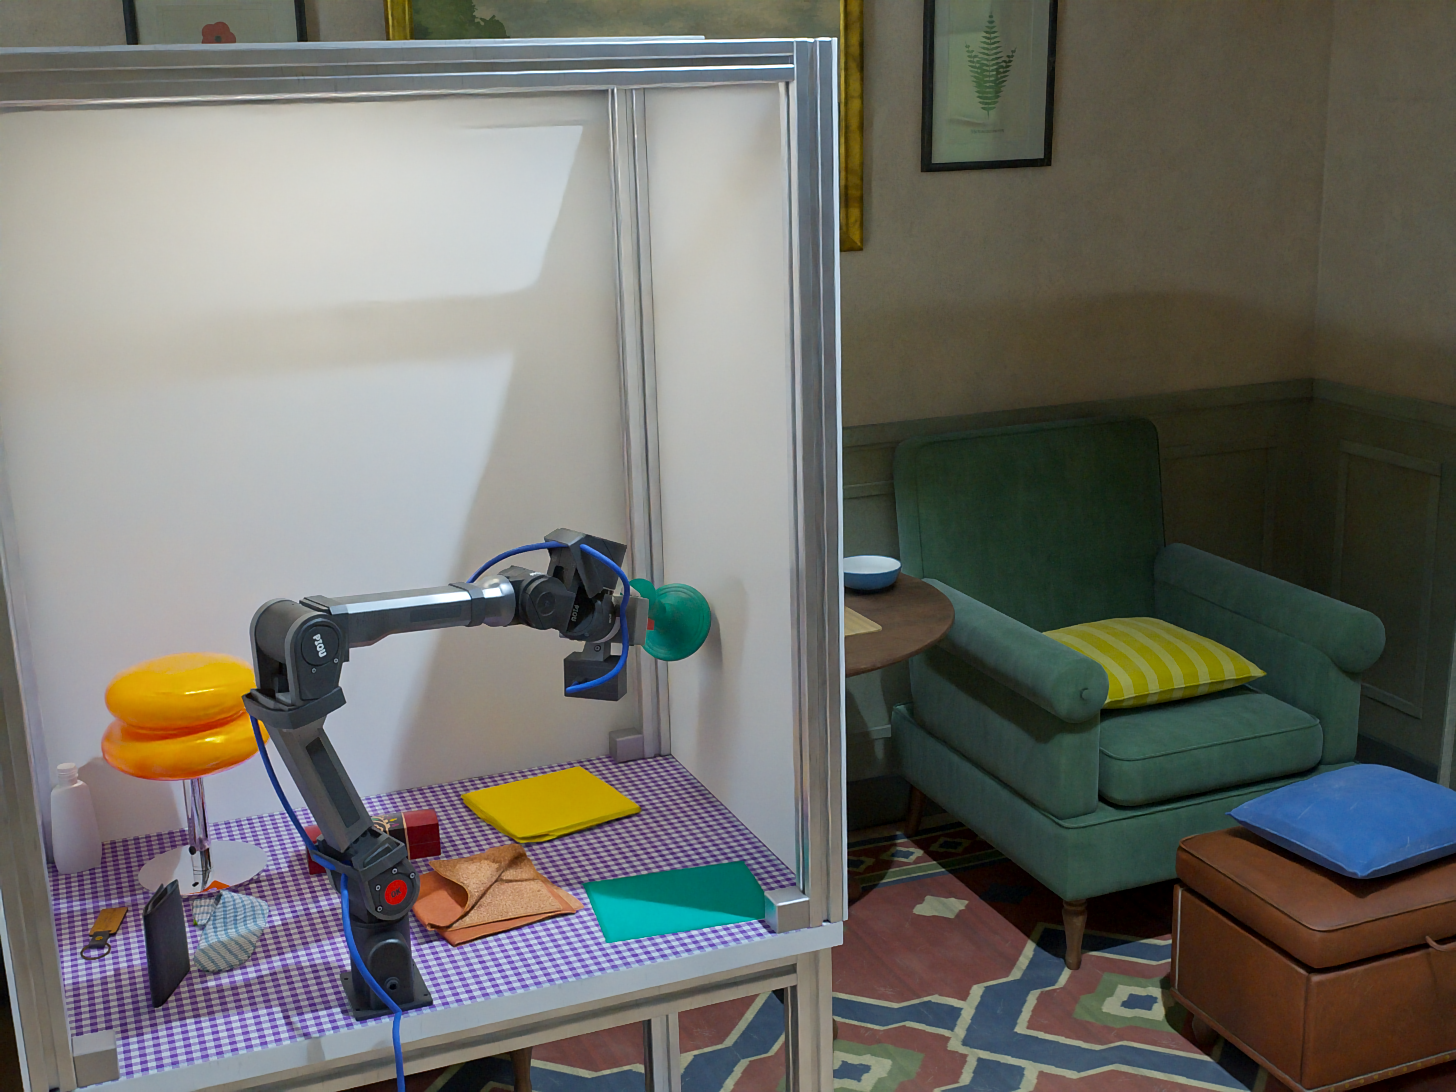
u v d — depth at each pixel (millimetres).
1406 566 4072
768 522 1996
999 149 3816
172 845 2186
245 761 2024
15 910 1584
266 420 2160
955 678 3601
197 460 2139
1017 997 3302
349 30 3269
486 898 1985
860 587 3350
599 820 2206
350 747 2298
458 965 1861
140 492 2122
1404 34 3876
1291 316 4229
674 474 2280
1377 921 2767
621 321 2290
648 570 2369
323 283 2148
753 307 1959
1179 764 3310
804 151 1708
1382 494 4118
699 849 2129
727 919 1944
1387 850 2800
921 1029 3199
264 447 2166
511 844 2068
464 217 2196
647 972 1853
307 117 2096
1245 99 4038
